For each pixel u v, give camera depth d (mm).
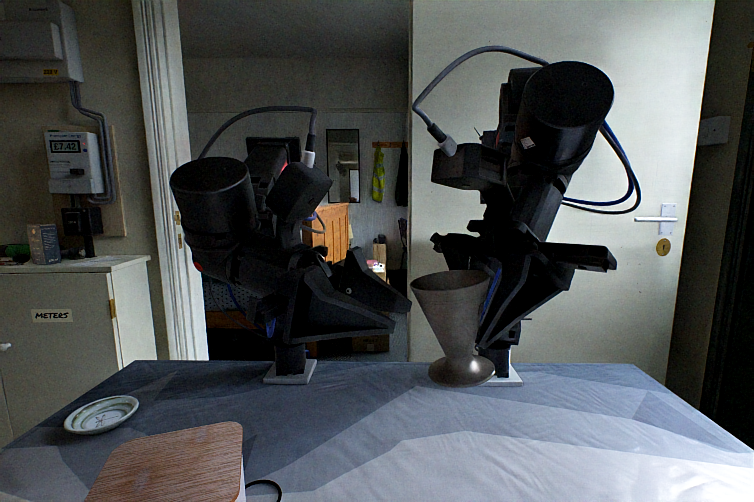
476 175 264
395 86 4903
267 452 528
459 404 643
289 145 606
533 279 309
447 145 269
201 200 291
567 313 1309
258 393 683
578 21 1158
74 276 1187
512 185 320
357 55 4763
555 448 532
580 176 1229
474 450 529
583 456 515
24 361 1231
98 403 620
